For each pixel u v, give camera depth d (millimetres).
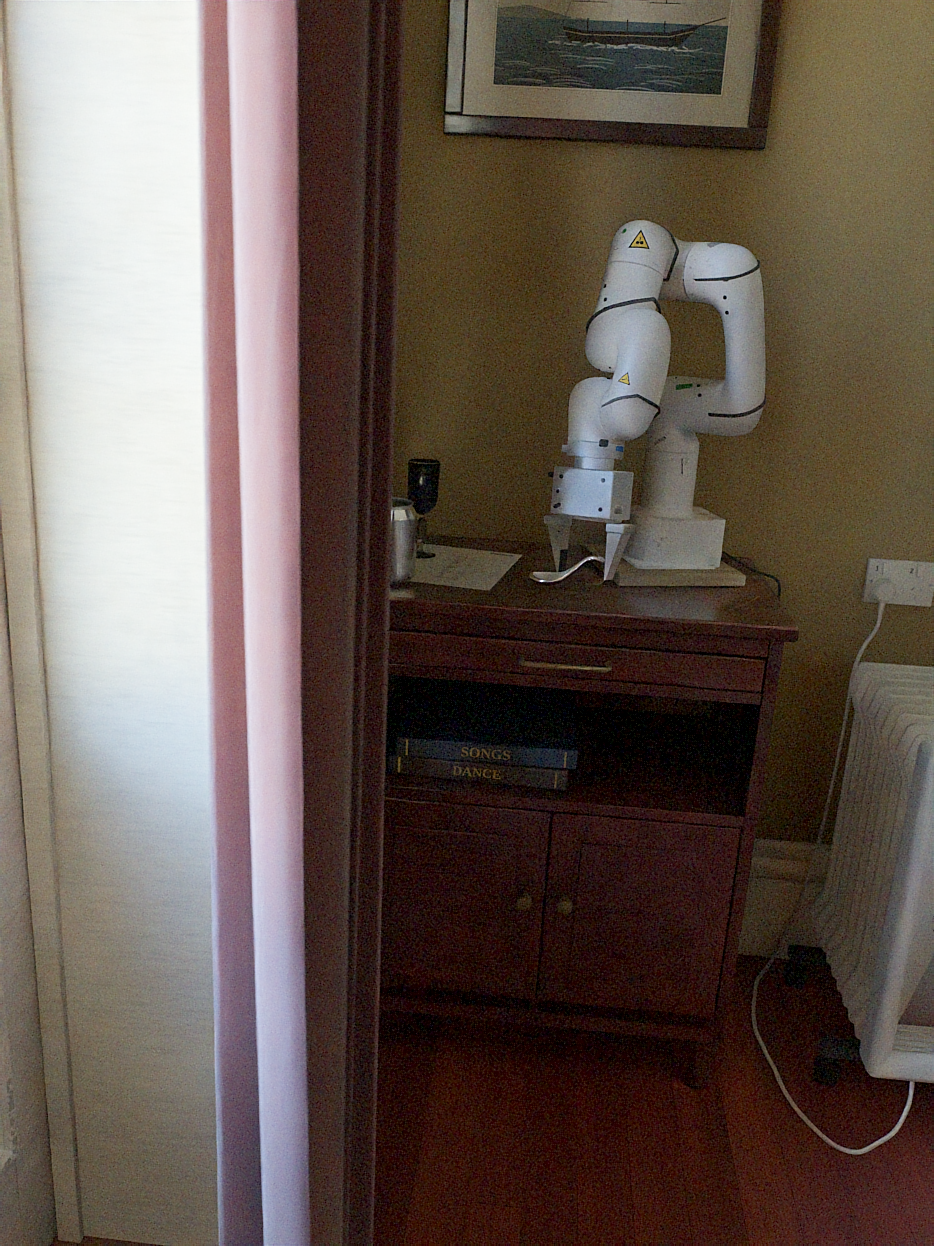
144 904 1232
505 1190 1509
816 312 1754
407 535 1538
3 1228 1229
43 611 1138
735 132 1665
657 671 1507
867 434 1803
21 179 1011
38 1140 1304
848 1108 1700
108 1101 1320
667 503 1658
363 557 912
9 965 1196
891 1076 1625
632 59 1658
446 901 1643
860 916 1772
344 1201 1108
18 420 1067
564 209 1742
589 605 1511
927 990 1576
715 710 1888
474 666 1529
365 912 1073
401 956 1678
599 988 1664
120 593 1124
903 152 1675
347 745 856
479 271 1781
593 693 1942
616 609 1499
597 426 1440
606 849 1594
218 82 708
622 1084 1726
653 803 1591
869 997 1683
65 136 997
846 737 1961
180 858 1211
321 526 779
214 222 732
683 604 1542
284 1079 821
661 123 1673
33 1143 1291
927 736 1548
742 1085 1738
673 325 1780
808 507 1847
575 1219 1467
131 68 975
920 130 1664
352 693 853
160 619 1129
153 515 1096
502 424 1851
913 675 1810
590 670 1480
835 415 1799
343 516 795
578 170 1723
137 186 1004
